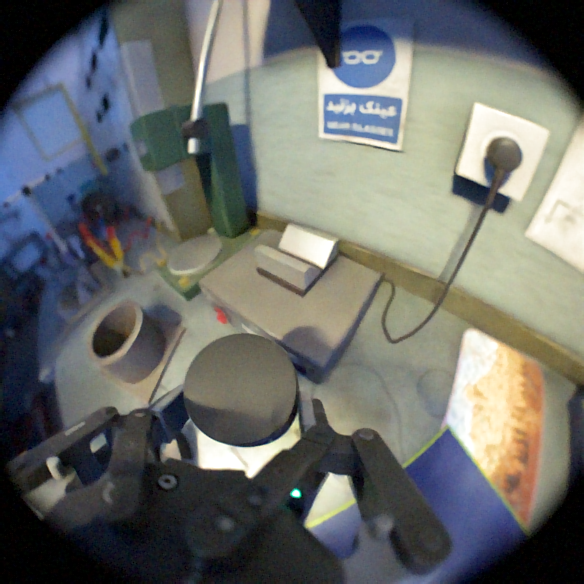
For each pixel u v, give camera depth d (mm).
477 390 213
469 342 267
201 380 108
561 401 153
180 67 255
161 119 194
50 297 424
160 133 205
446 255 277
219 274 296
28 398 616
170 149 231
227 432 89
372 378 254
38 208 193
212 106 244
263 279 284
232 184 362
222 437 87
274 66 221
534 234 157
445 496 130
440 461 162
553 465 99
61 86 267
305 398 105
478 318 277
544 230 144
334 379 258
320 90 219
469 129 130
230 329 318
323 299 256
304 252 286
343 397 240
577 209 98
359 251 368
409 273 327
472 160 148
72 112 376
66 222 369
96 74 228
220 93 306
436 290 309
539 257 167
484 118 112
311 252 281
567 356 165
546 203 127
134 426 62
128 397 233
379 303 339
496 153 111
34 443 574
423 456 171
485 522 90
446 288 232
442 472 152
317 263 277
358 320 261
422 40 108
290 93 248
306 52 185
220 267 307
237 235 440
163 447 191
